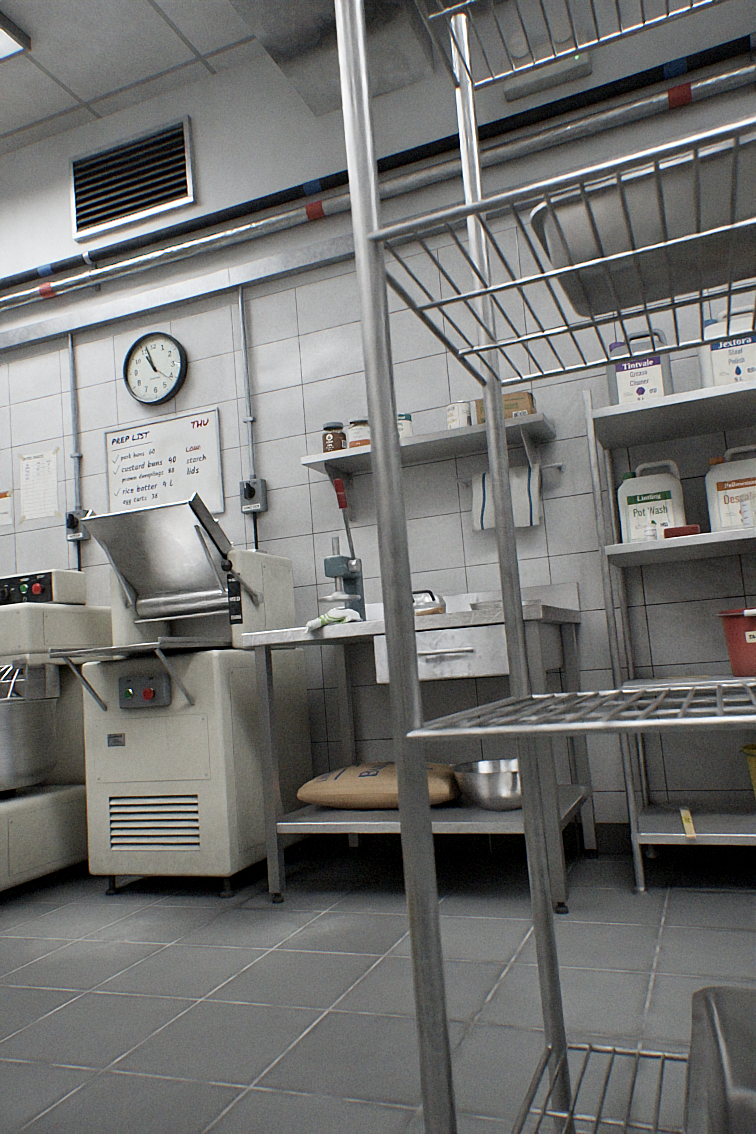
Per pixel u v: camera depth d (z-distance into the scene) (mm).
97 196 3882
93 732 2729
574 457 2849
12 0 3095
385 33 2919
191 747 2583
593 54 2922
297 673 3042
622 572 2734
